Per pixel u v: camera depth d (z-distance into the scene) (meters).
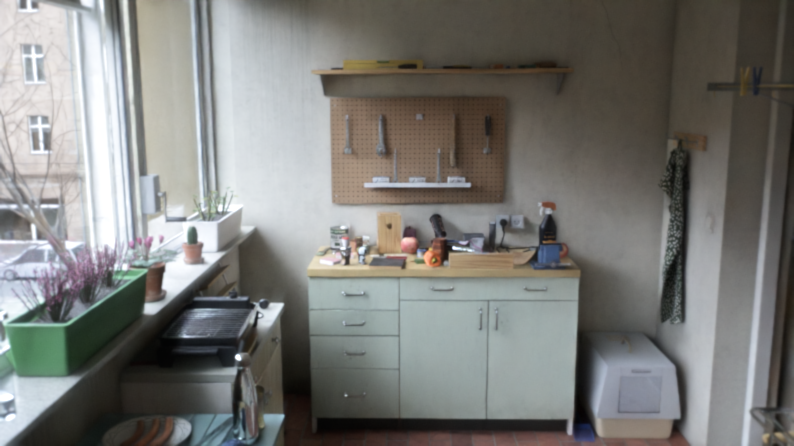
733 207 3.166
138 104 2.816
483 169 3.892
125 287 2.227
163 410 2.383
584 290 4.018
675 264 3.664
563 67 3.643
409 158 3.892
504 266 3.479
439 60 3.821
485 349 3.567
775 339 3.265
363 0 3.778
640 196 3.919
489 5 3.765
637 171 3.895
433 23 3.789
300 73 3.852
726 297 3.237
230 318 2.628
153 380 2.366
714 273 3.269
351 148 3.891
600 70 3.808
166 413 2.385
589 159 3.891
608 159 3.888
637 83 3.814
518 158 3.900
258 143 3.923
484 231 3.975
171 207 3.994
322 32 3.812
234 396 2.021
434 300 3.534
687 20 3.588
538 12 3.765
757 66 3.059
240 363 2.007
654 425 3.591
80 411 2.096
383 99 3.841
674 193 3.563
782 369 3.424
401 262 3.544
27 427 1.615
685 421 3.613
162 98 3.891
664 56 3.787
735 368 3.294
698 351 3.450
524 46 3.797
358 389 3.621
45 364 1.874
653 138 3.862
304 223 3.994
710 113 3.313
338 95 3.867
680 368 3.680
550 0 3.753
